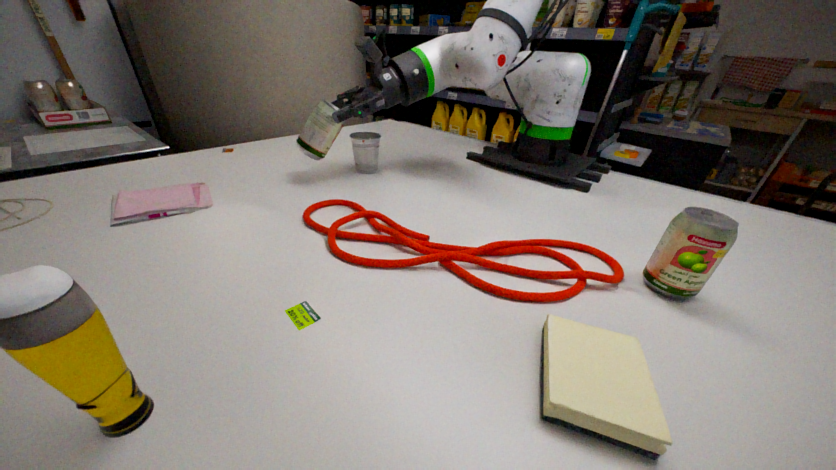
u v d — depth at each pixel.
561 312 0.385
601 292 0.422
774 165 2.336
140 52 1.254
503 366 0.315
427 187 0.709
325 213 0.576
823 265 0.510
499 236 0.537
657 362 0.329
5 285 0.171
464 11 1.835
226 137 1.093
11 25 1.007
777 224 0.635
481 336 0.346
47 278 0.181
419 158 0.891
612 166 1.699
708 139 1.402
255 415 0.262
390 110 2.628
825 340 0.368
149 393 0.273
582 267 0.470
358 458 0.238
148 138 0.940
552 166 0.804
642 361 0.295
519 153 0.831
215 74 0.987
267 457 0.236
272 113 1.076
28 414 0.253
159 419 0.255
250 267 0.430
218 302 0.370
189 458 0.233
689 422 0.275
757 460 0.252
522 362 0.320
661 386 0.304
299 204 0.602
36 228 0.485
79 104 1.101
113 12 1.166
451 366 0.312
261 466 0.231
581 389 0.267
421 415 0.269
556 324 0.330
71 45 1.115
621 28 1.207
